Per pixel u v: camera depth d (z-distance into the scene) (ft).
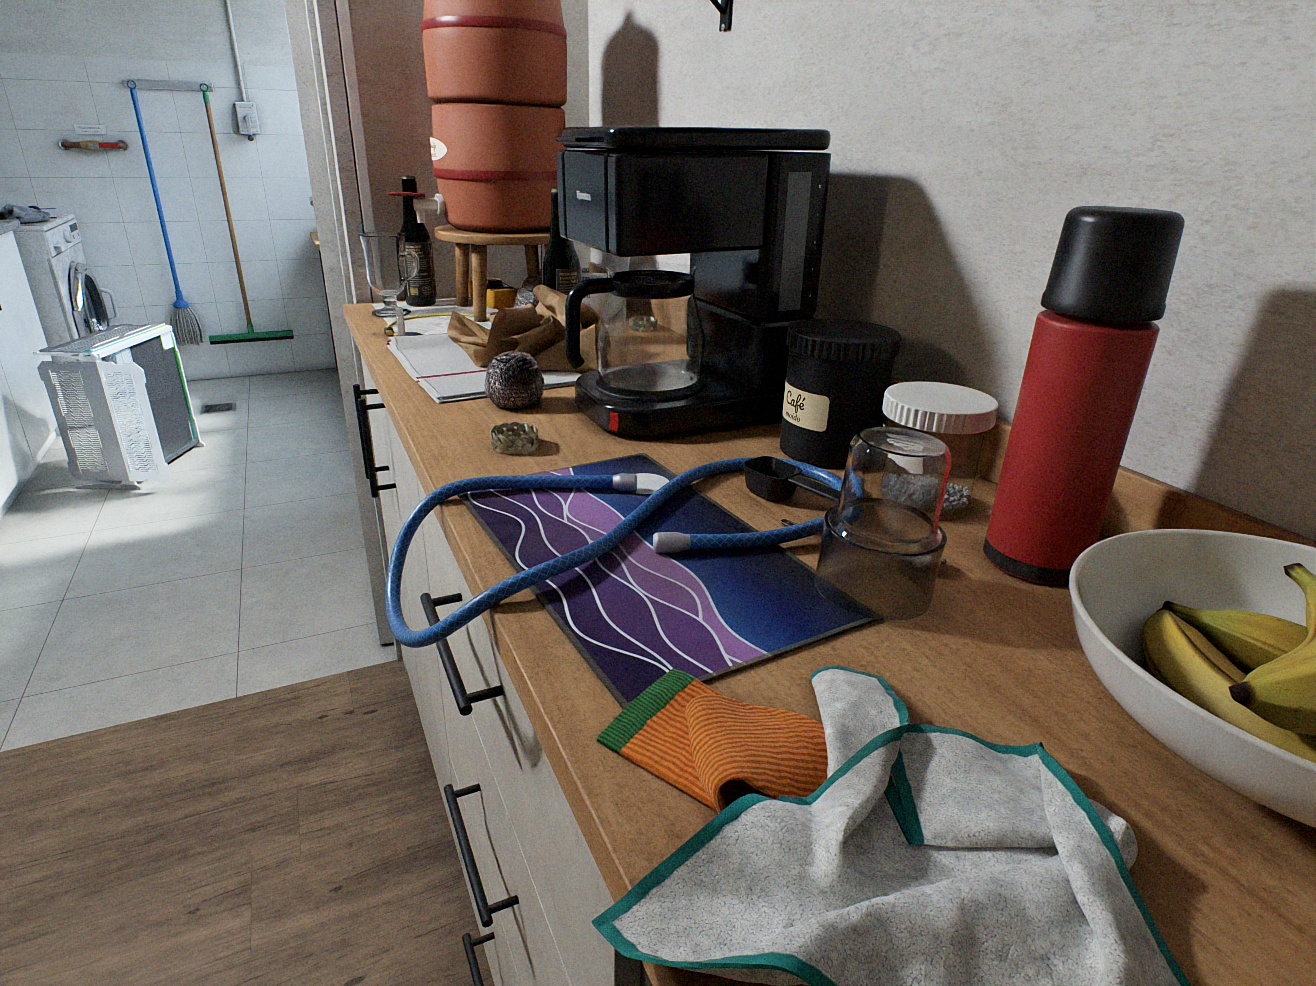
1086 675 1.555
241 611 6.855
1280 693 1.086
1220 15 1.714
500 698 2.184
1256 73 1.670
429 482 2.359
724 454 2.624
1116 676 1.203
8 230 9.186
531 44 3.885
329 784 5.049
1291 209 1.652
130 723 5.518
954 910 0.993
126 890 4.298
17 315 9.311
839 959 0.919
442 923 4.171
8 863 4.433
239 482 9.395
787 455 2.608
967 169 2.407
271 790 4.989
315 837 4.663
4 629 6.514
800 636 1.640
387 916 4.200
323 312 13.692
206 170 12.152
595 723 1.392
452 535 2.087
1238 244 1.755
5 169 11.114
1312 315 1.648
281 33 11.883
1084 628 1.280
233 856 4.523
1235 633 1.432
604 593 1.778
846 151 2.894
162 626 6.615
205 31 11.480
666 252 2.455
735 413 2.812
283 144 12.458
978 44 2.298
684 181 2.385
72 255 11.029
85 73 11.083
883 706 1.376
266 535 8.169
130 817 4.759
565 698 1.453
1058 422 1.724
